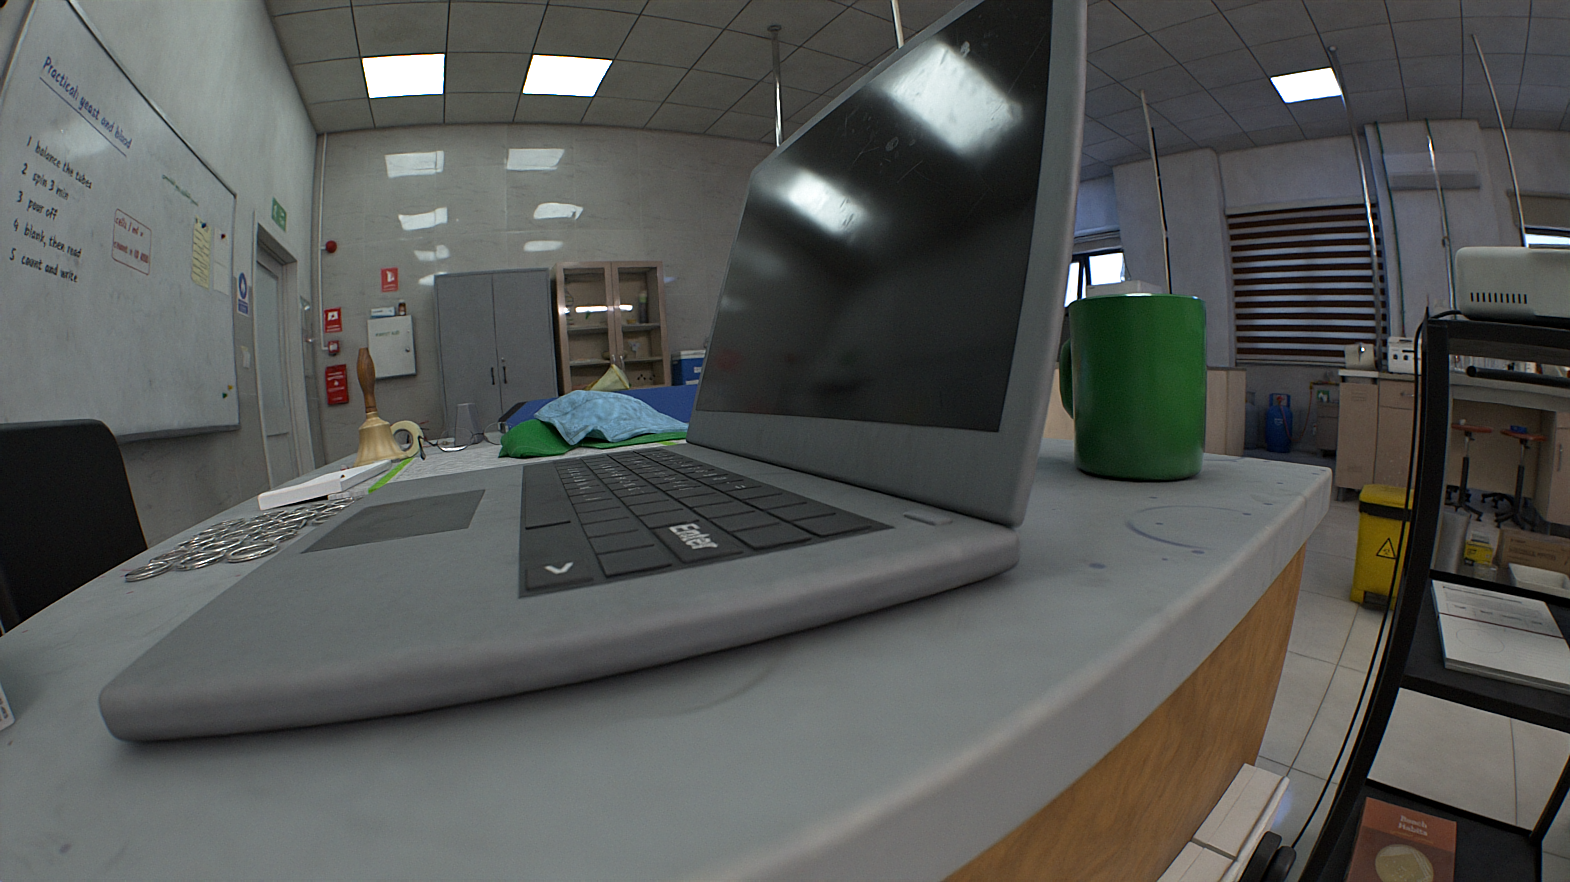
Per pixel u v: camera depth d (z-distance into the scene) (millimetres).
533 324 4096
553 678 105
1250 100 3363
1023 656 112
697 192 5020
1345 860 498
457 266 4064
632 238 4785
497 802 75
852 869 73
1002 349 162
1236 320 4970
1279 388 4736
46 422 321
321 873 54
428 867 60
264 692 79
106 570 417
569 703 105
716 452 367
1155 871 204
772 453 295
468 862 62
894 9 2278
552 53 3133
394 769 80
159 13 742
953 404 179
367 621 107
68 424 370
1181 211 5062
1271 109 3399
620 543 158
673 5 2813
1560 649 248
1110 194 5980
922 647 122
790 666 118
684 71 3695
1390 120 2736
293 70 2300
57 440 342
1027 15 162
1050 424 2402
